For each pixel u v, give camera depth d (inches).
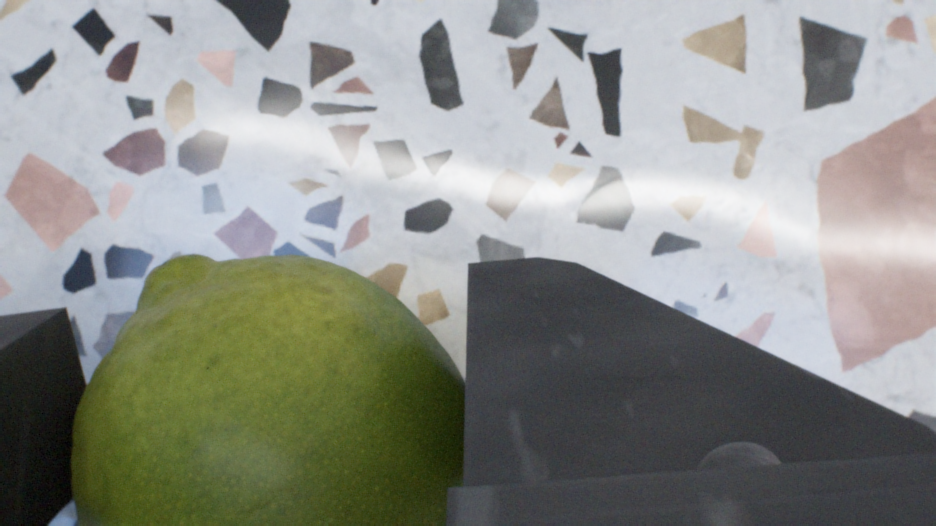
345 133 5.93
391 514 3.83
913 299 5.80
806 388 2.64
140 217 5.94
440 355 4.48
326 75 5.95
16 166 5.97
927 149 5.84
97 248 5.94
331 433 3.78
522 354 3.17
